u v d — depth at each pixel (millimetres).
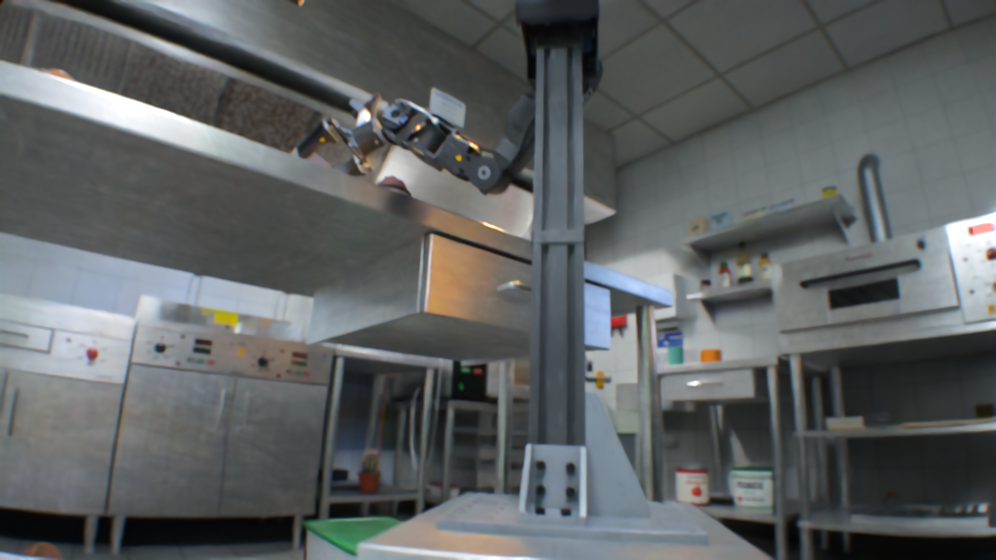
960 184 2129
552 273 562
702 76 2841
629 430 3363
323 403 2194
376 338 1037
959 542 1834
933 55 2286
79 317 1644
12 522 1674
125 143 528
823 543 2238
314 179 641
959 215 2116
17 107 446
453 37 2631
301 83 2763
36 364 1527
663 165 3595
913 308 1625
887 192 2402
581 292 550
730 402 2644
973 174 2084
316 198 664
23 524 1698
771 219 2604
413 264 780
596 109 3214
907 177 2334
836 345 1849
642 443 1075
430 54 2501
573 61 637
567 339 547
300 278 1046
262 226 768
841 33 2394
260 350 2053
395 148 3162
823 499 2283
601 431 506
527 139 847
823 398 2470
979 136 2075
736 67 2736
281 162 616
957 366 2021
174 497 1745
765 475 2039
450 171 881
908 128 2359
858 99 2590
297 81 2746
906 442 2125
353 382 3075
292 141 2878
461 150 872
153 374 1783
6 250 2029
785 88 2873
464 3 2413
